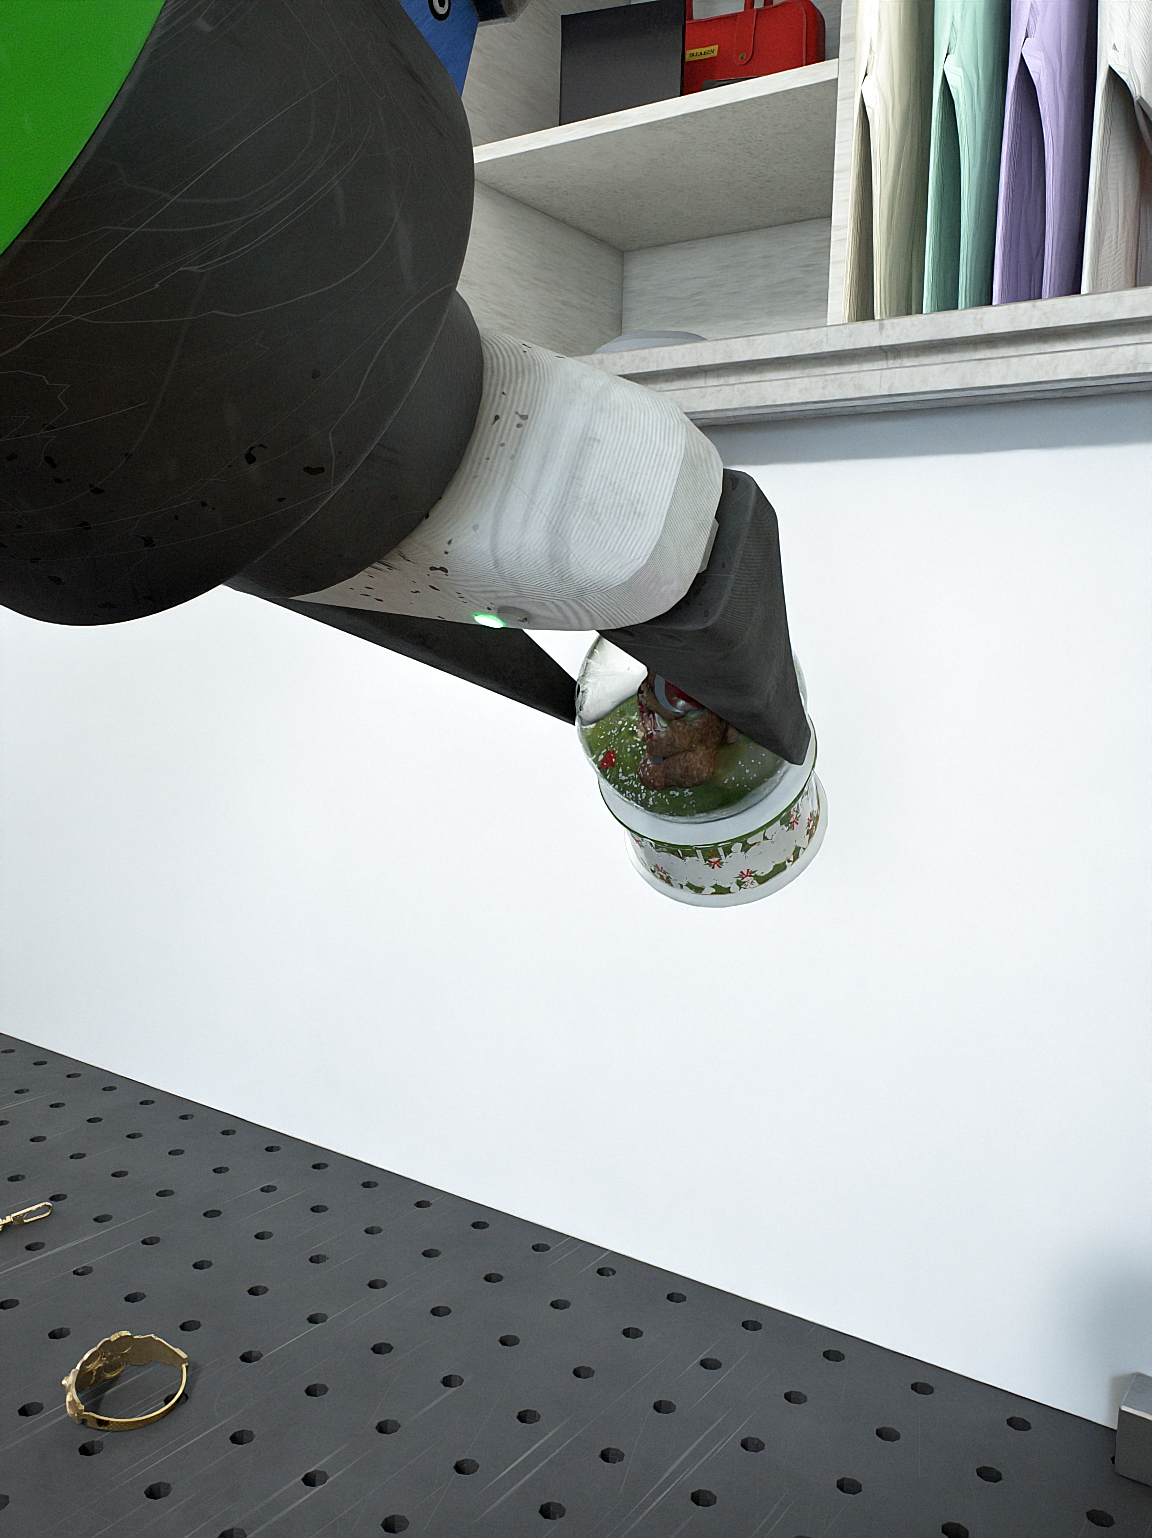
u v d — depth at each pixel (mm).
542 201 1542
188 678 1046
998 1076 684
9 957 1227
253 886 1018
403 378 156
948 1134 702
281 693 983
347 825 952
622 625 211
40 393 129
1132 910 639
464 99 1449
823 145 1343
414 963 923
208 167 126
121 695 1098
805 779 357
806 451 722
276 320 139
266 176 131
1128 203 962
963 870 687
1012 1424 672
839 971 732
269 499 154
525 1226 871
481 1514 587
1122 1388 658
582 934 835
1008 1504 603
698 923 784
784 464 730
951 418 673
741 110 1259
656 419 202
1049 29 934
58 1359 700
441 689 890
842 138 1181
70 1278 787
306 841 979
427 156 153
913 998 708
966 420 669
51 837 1173
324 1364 702
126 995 1124
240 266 133
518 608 210
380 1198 908
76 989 1167
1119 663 634
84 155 116
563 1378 695
